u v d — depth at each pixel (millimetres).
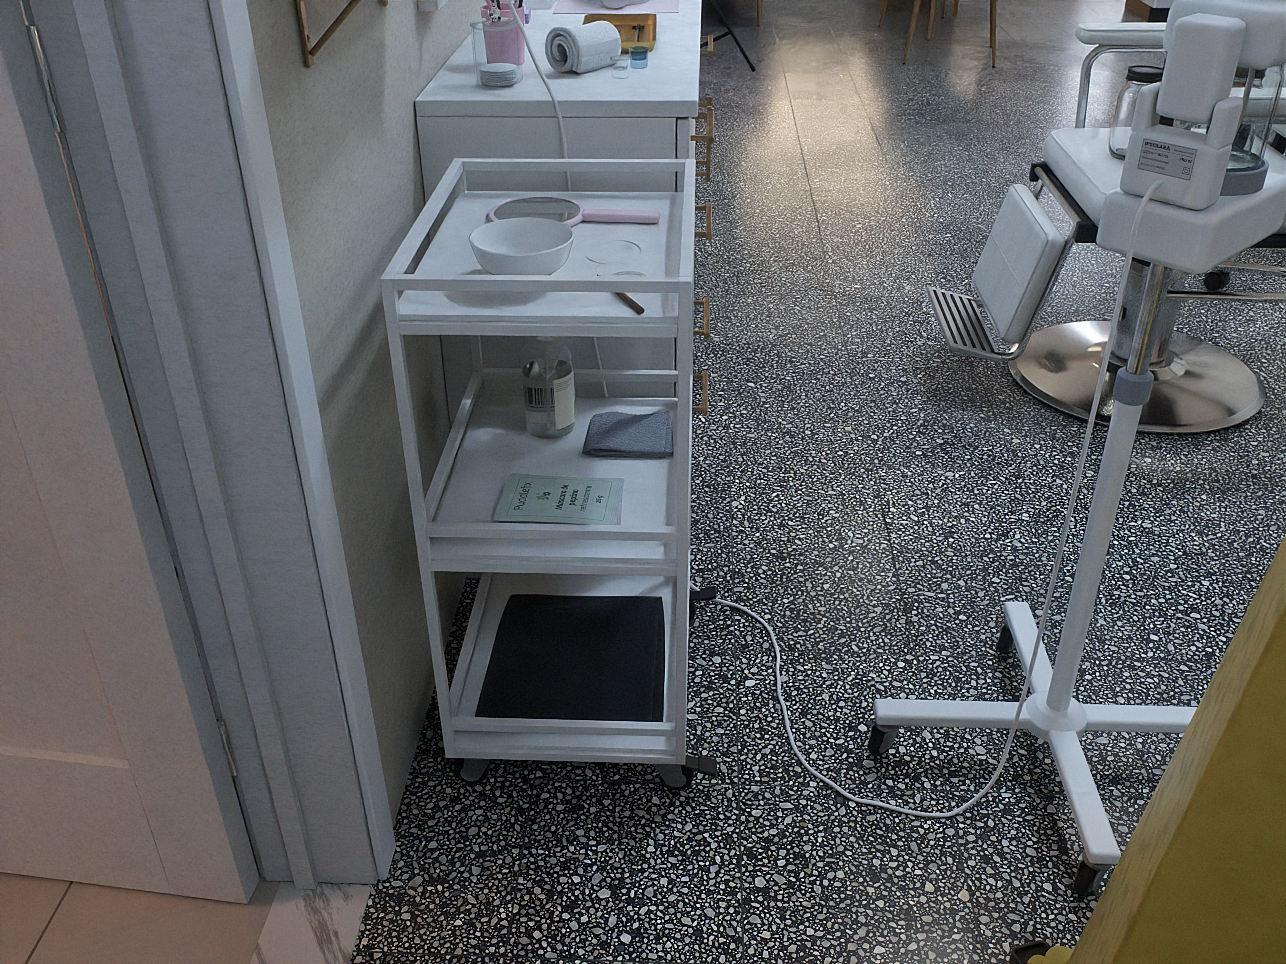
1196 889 877
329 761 1451
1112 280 3292
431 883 1571
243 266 1107
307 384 1223
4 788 1487
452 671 1931
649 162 1628
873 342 2971
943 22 6340
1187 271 1283
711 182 4071
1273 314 3086
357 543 1456
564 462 1669
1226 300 2574
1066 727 1682
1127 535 2238
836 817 1659
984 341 2661
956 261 3426
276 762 1440
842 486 2397
